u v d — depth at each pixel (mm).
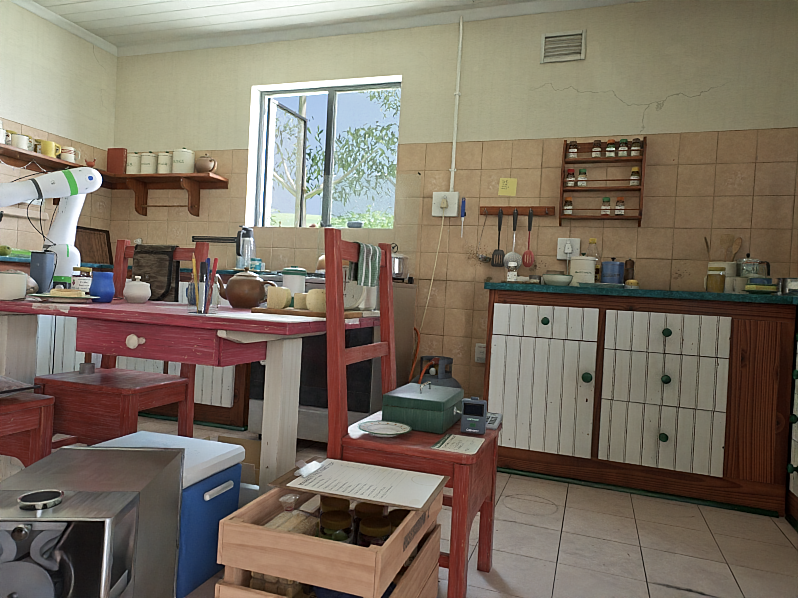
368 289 1857
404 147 3481
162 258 2270
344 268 1829
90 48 4007
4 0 3446
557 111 3189
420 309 3438
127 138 4186
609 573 1751
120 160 4085
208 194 3949
